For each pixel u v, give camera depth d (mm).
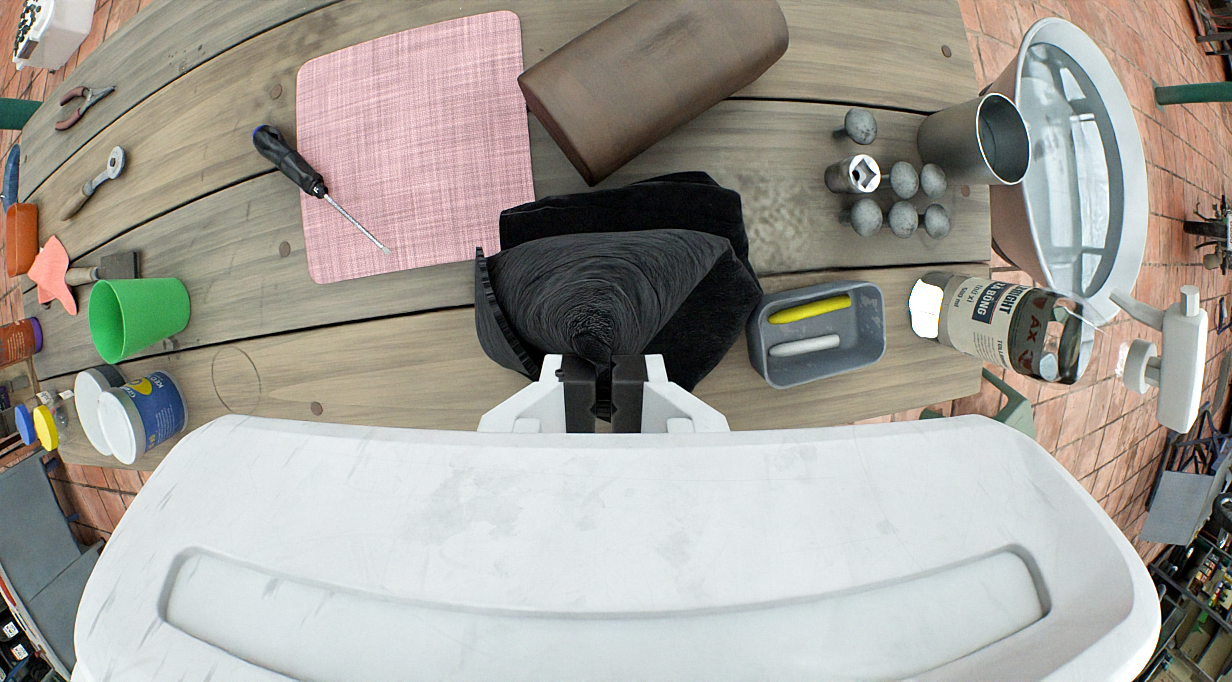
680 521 64
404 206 329
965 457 72
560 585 54
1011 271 1160
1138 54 947
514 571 55
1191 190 1141
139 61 255
